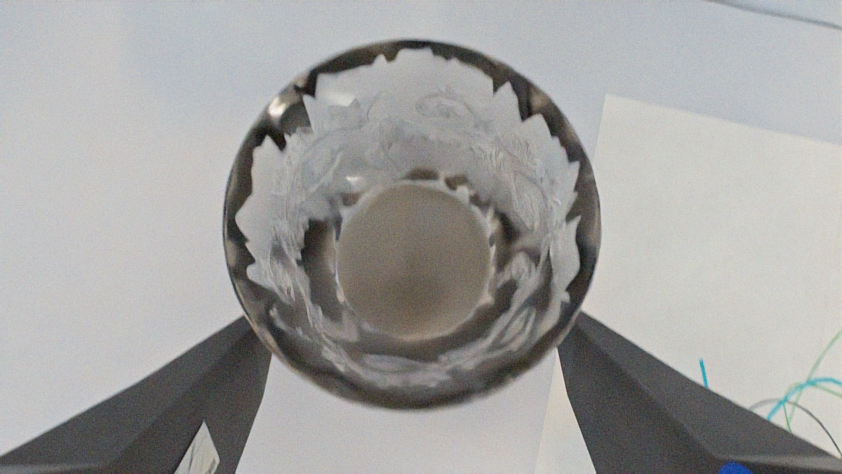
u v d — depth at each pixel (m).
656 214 0.202
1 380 0.190
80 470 0.064
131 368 0.191
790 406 0.195
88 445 0.073
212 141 0.202
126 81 0.204
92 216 0.198
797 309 0.199
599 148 0.205
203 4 0.209
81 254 0.196
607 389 0.099
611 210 0.202
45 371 0.190
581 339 0.108
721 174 0.205
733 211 0.203
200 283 0.195
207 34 0.207
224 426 0.099
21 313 0.193
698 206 0.203
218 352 0.098
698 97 0.209
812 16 0.212
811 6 0.206
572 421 0.192
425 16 0.210
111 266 0.195
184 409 0.086
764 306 0.199
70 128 0.202
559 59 0.209
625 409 0.093
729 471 0.068
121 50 0.206
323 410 0.191
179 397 0.084
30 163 0.200
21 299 0.193
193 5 0.209
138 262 0.196
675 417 0.079
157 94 0.204
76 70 0.204
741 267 0.200
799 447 0.073
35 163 0.200
